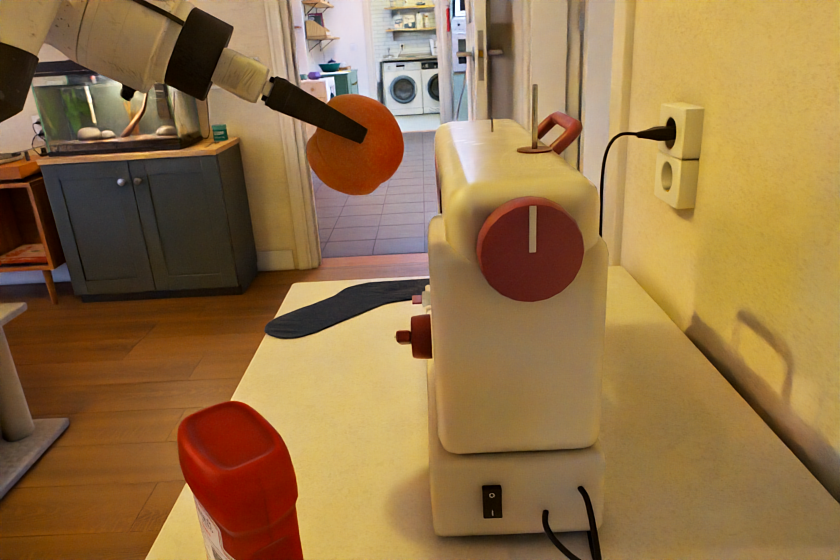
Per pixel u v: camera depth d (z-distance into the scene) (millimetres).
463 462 449
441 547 474
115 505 1650
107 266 2956
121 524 1580
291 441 615
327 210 4555
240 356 2425
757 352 644
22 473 1782
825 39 510
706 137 735
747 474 531
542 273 372
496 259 369
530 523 465
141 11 414
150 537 1531
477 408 431
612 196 1070
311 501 531
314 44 7410
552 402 429
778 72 580
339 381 720
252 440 338
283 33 2955
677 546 462
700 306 776
